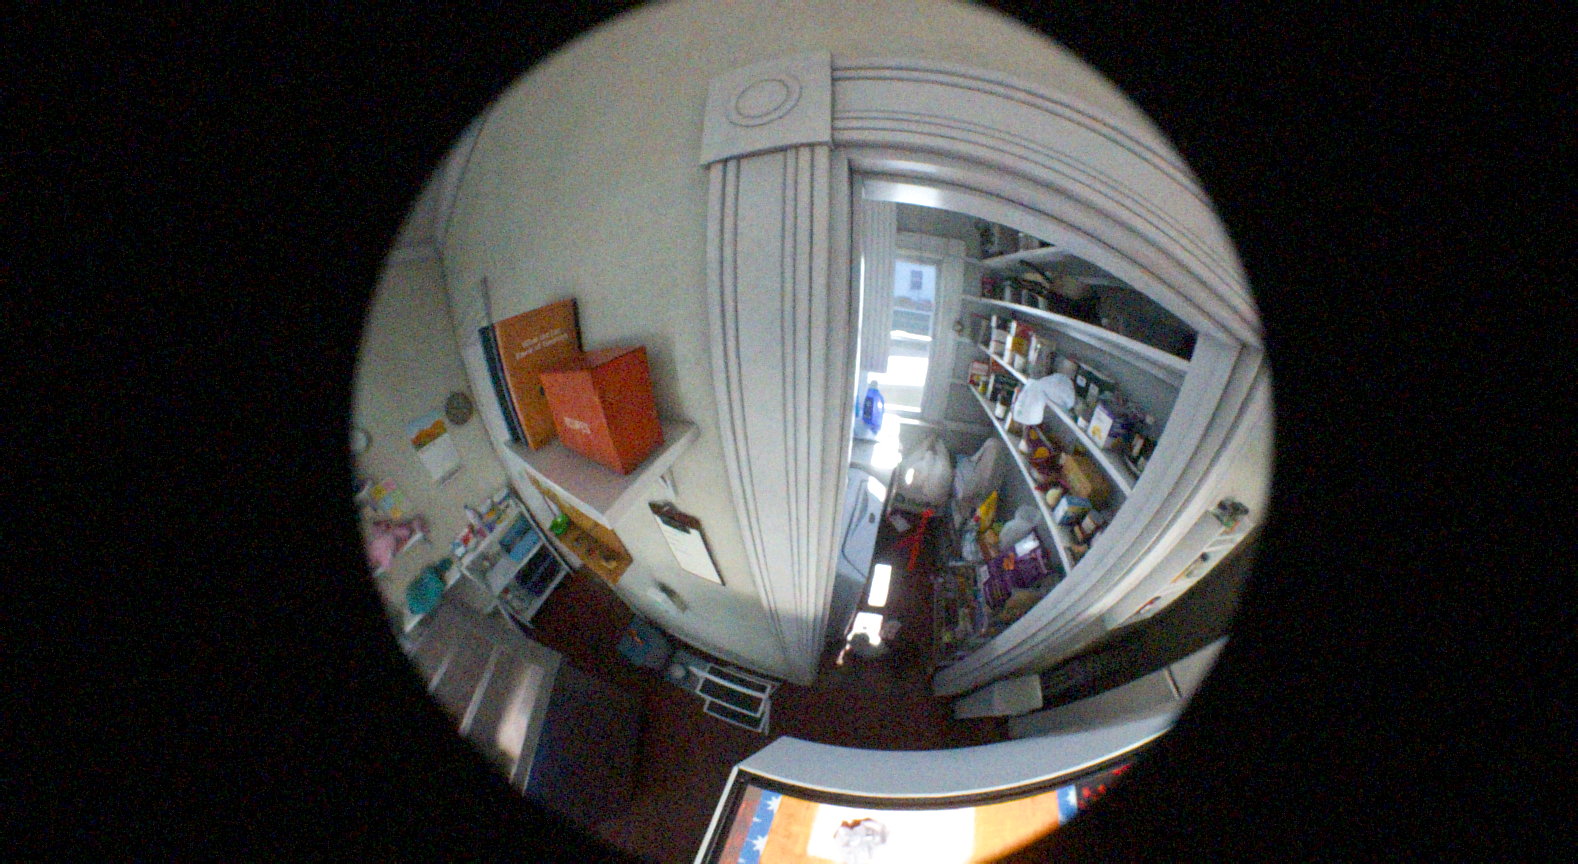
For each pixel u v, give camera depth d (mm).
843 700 1085
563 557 1551
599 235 231
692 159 170
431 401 503
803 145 142
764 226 197
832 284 227
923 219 1423
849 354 296
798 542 384
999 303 1282
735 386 281
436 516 514
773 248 207
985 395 1709
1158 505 230
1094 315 583
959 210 239
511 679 308
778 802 286
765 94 104
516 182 162
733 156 152
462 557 589
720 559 508
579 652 1002
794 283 220
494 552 967
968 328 1745
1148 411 426
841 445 355
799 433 290
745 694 834
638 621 1200
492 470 1051
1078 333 834
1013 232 949
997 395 1589
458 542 583
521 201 190
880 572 1979
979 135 97
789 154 150
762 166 163
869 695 1104
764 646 829
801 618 539
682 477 406
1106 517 521
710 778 537
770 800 291
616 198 200
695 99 120
